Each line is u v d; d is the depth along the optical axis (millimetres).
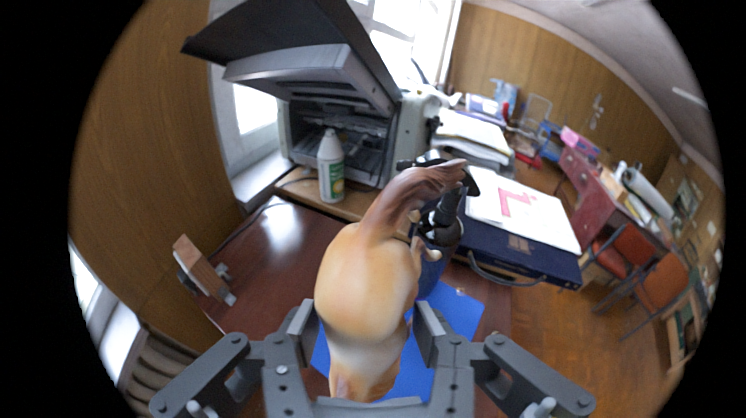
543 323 1024
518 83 2823
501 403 51
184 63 178
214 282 285
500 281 449
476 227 492
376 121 511
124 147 114
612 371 604
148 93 127
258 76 259
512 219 533
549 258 442
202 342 386
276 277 387
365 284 85
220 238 467
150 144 182
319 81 367
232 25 130
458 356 64
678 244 1261
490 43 2555
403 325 103
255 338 280
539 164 1594
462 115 1202
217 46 177
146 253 212
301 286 386
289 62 225
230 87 398
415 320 109
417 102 413
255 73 243
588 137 2738
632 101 1700
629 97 1704
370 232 91
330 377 99
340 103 478
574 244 489
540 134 3141
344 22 157
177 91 199
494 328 366
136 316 147
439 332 82
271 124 637
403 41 1451
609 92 1959
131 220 165
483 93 3204
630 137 2141
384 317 82
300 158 579
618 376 542
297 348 69
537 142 1452
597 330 922
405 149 486
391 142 490
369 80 287
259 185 555
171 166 257
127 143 119
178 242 247
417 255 138
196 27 146
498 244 458
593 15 818
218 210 441
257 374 53
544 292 1212
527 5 1698
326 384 254
